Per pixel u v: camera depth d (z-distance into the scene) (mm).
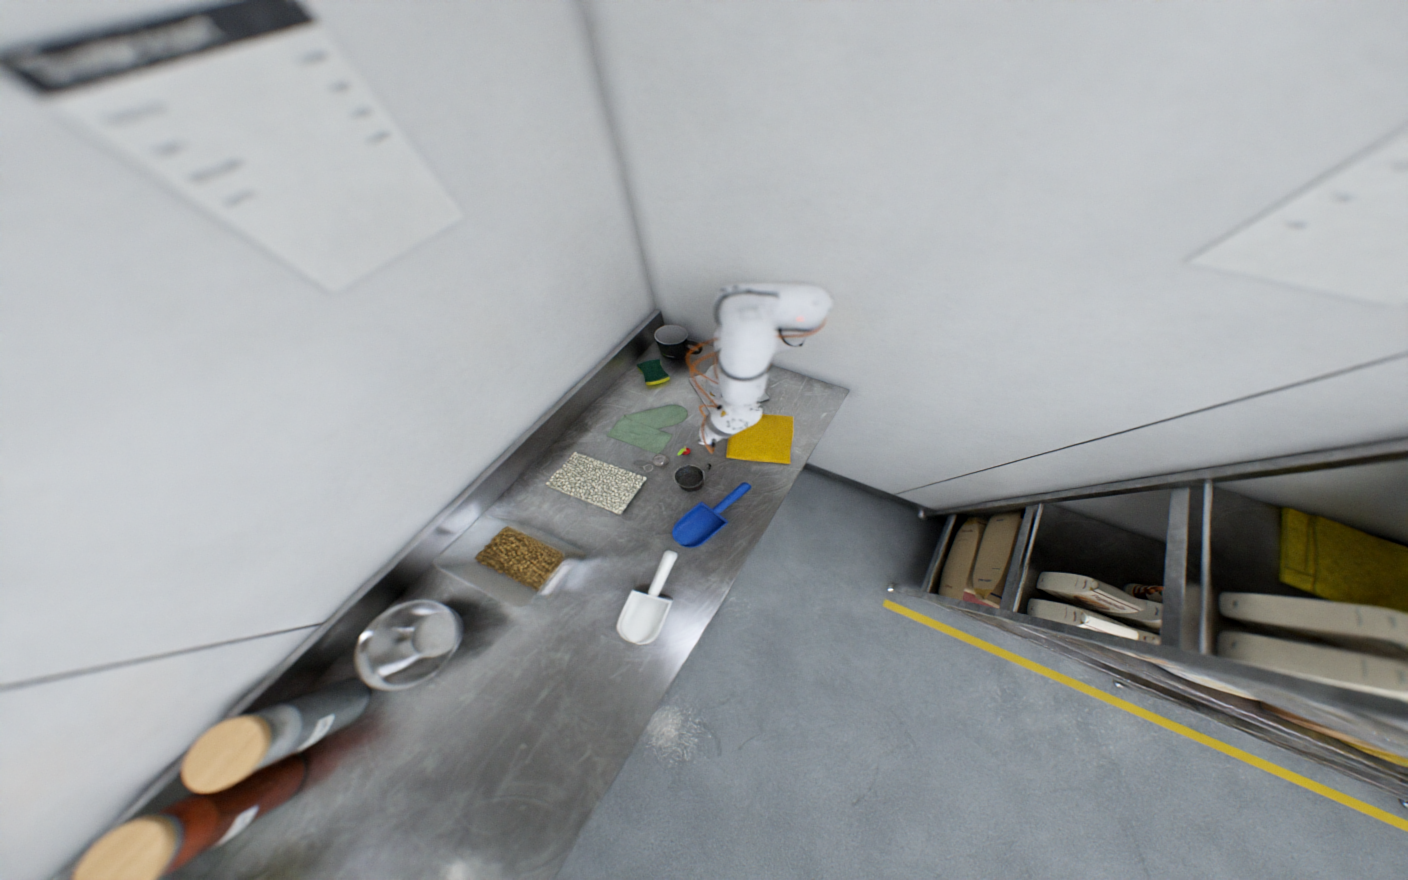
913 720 1302
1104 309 510
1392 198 320
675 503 810
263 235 317
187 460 360
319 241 349
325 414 441
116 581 365
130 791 500
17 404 265
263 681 576
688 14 398
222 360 341
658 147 554
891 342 739
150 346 301
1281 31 272
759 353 472
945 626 1444
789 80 416
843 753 1259
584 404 907
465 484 728
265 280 336
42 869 460
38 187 229
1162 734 1278
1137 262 443
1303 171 328
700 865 1132
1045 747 1263
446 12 337
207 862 546
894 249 552
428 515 689
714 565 746
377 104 330
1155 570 1003
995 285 541
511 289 564
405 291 440
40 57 208
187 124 258
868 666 1382
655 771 1240
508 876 537
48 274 248
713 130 499
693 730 1292
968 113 381
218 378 346
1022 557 1022
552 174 515
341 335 410
